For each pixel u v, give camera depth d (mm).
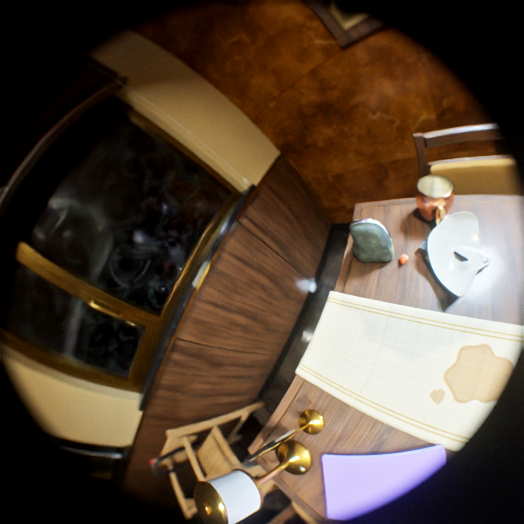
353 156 655
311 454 169
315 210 1132
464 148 226
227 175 696
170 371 555
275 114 618
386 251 265
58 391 208
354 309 310
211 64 390
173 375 563
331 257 1271
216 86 520
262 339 900
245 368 837
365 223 250
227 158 661
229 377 767
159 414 495
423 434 78
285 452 190
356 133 526
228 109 609
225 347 739
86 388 308
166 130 492
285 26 176
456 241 171
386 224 339
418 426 93
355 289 333
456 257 170
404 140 410
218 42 272
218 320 705
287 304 1011
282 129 698
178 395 572
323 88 394
